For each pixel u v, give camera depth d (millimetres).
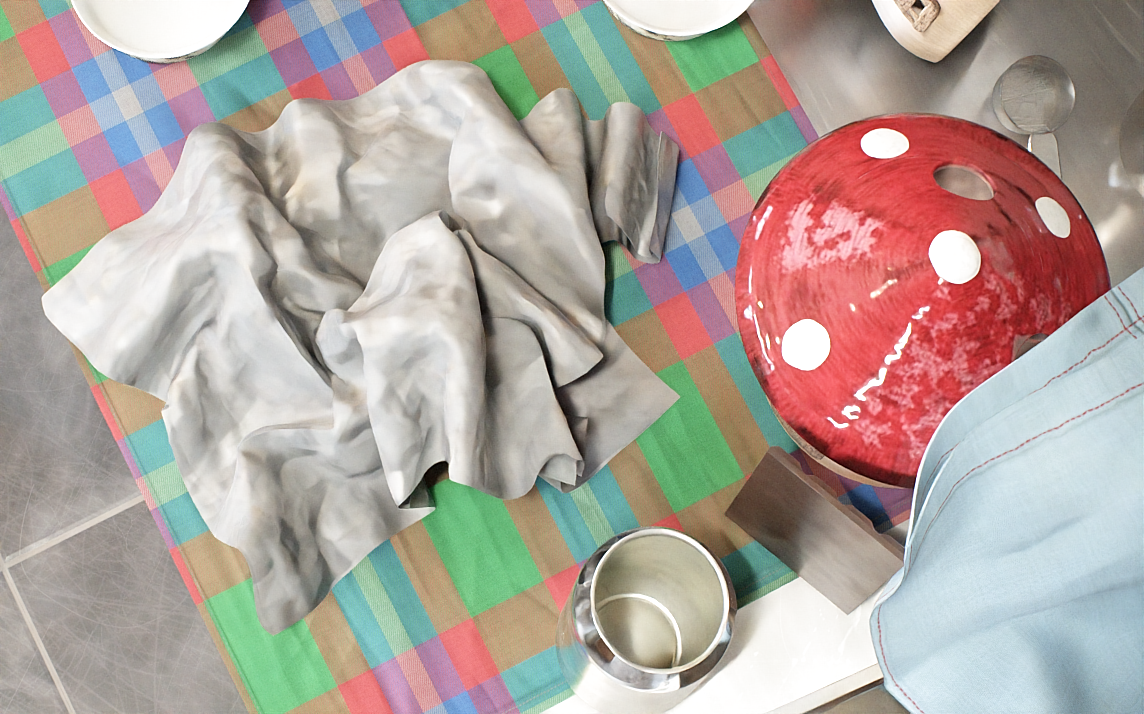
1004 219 979
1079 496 980
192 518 1089
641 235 1116
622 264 1117
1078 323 989
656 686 971
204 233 1059
